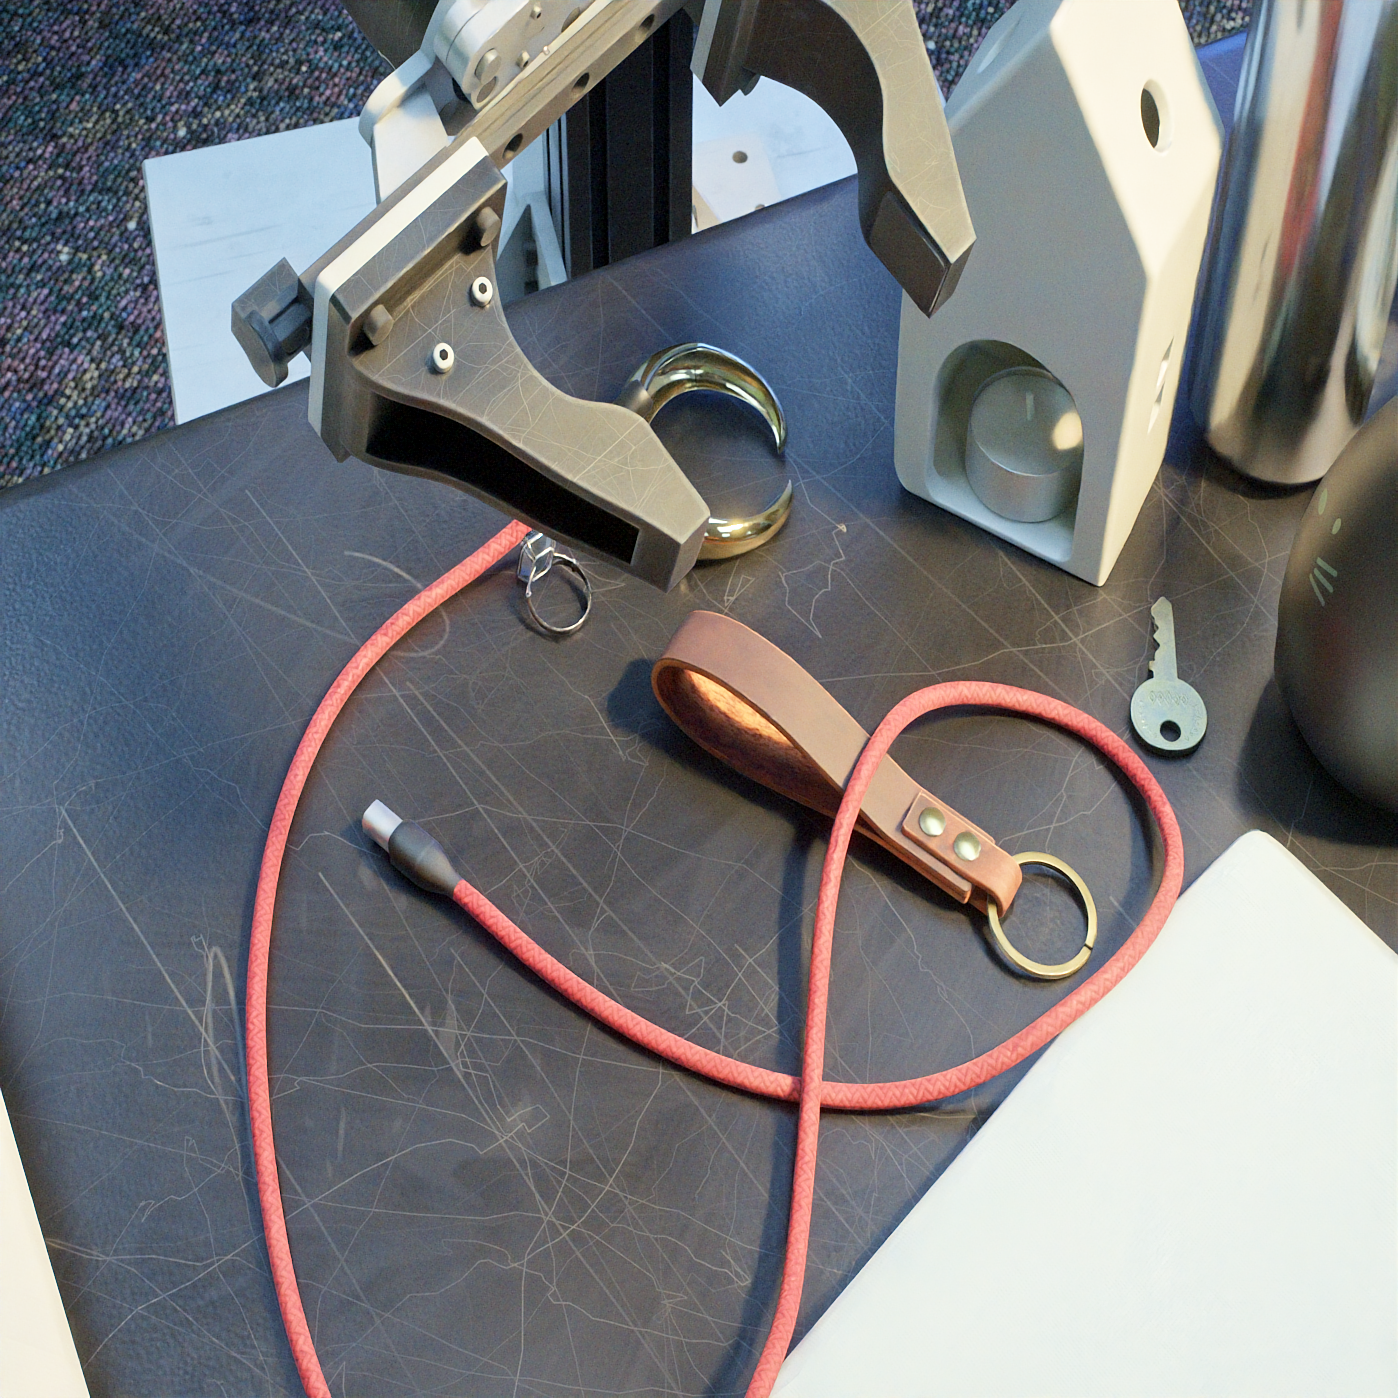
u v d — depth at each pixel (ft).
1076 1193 1.976
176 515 2.451
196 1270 1.987
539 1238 2.007
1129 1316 1.930
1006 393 2.463
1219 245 2.372
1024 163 2.171
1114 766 2.286
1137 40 2.168
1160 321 2.247
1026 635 2.373
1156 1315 1.932
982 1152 1.989
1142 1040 2.048
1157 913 2.104
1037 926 2.185
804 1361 1.883
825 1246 2.007
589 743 2.291
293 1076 2.088
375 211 1.580
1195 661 2.358
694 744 2.293
